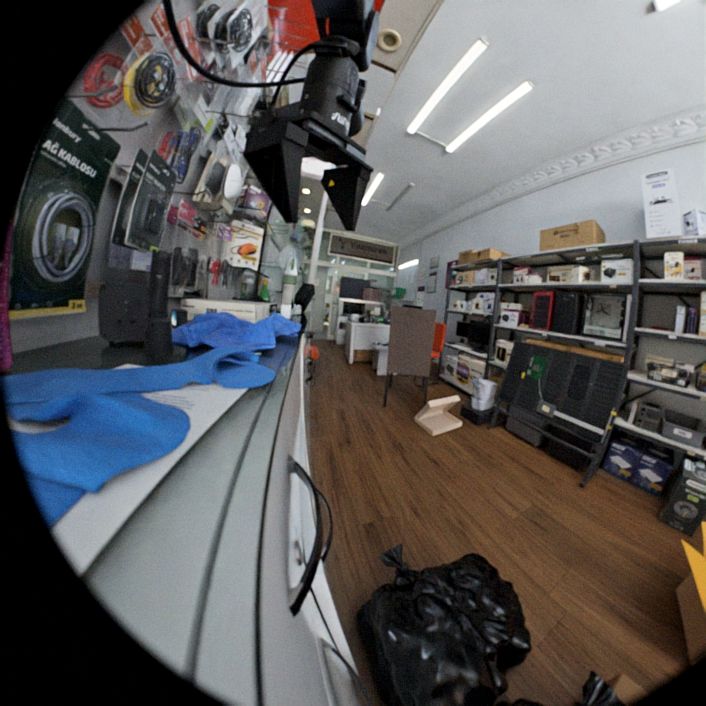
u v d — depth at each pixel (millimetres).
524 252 2488
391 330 2115
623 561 503
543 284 1829
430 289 4461
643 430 1014
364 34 126
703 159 774
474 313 2656
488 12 598
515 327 2094
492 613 306
